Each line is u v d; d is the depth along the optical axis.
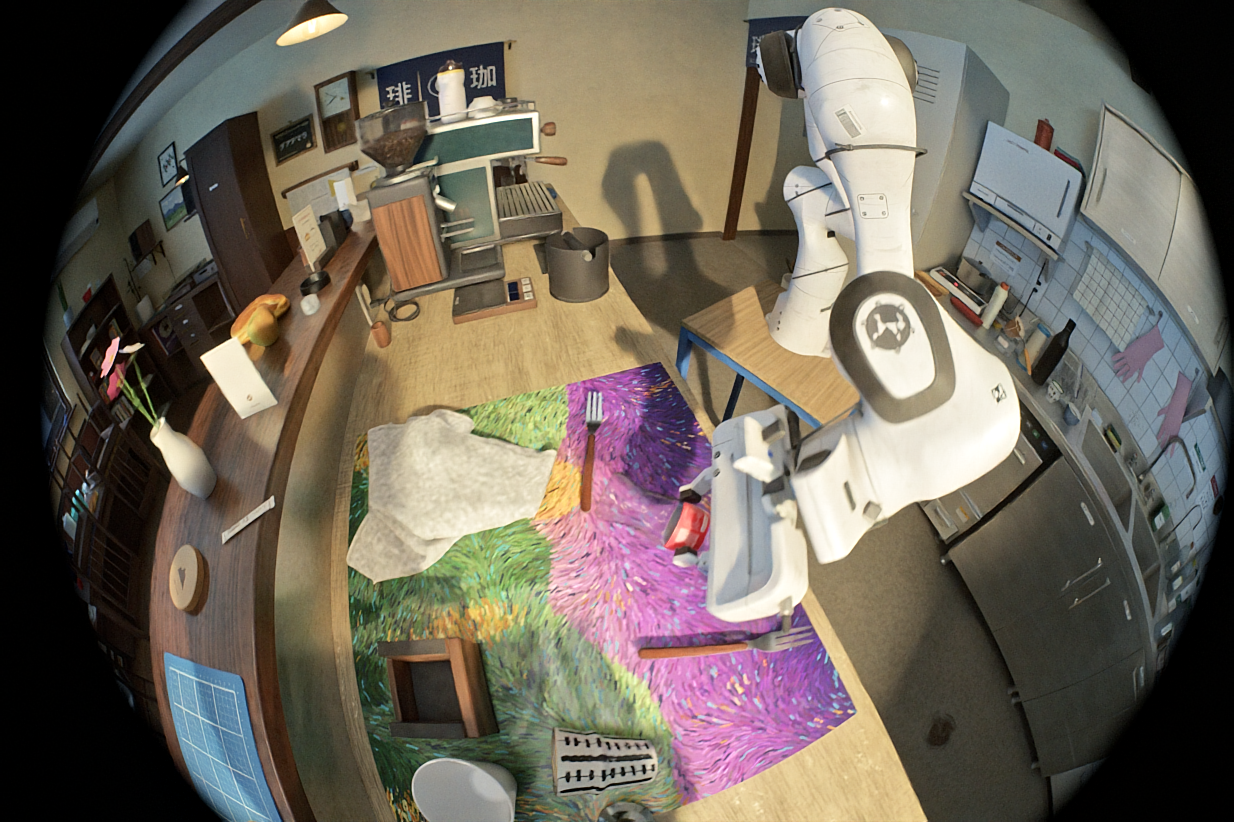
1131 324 0.412
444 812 0.142
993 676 0.725
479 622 0.355
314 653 0.244
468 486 0.446
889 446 0.217
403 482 0.426
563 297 0.804
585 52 1.807
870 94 0.195
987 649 0.831
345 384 0.562
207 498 0.236
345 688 0.253
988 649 0.829
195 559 0.169
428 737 0.205
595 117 2.200
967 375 0.184
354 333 0.632
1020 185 0.691
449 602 0.365
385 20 1.093
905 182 0.253
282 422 0.338
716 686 0.317
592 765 0.208
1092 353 0.667
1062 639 0.440
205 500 0.233
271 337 0.435
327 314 0.507
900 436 0.212
